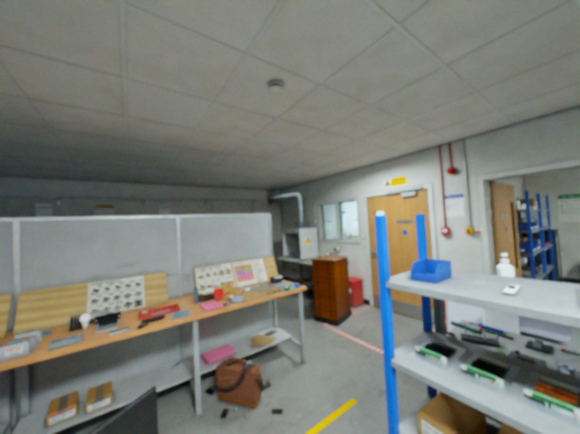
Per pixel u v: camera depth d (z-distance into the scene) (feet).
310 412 6.200
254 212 19.982
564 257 16.177
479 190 9.351
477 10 3.689
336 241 15.923
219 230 9.077
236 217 9.520
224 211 18.436
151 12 3.444
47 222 6.306
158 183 15.783
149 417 4.464
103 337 5.168
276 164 12.481
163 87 5.273
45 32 3.671
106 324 5.829
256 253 9.954
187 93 5.557
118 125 7.006
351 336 10.214
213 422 6.034
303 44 4.228
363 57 4.646
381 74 5.220
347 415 6.038
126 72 4.708
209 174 13.970
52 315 5.967
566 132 7.462
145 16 3.502
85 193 13.582
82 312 6.287
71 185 13.243
